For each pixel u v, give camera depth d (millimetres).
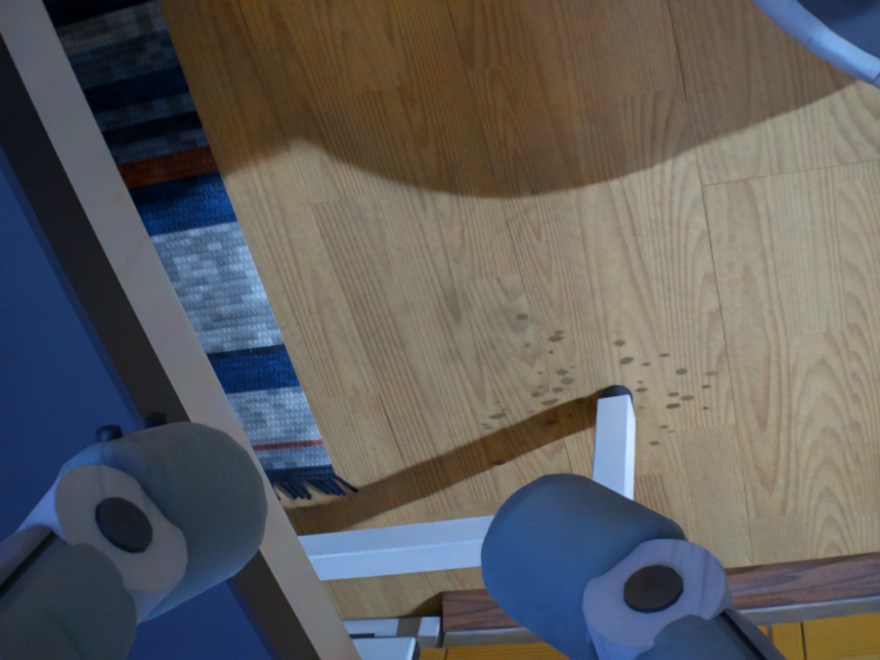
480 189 1022
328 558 1030
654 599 92
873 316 1025
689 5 888
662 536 101
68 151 244
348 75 978
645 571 96
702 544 1231
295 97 999
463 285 1086
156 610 92
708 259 1022
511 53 941
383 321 1128
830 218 975
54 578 77
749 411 1114
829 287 1016
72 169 244
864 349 1047
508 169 1005
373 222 1062
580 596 98
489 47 941
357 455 1240
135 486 92
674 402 1123
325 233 1079
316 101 998
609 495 106
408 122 995
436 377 1157
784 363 1073
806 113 923
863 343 1044
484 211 1035
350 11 943
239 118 1021
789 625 1103
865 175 944
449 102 977
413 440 1213
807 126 929
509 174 1008
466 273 1078
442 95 974
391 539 1021
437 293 1097
